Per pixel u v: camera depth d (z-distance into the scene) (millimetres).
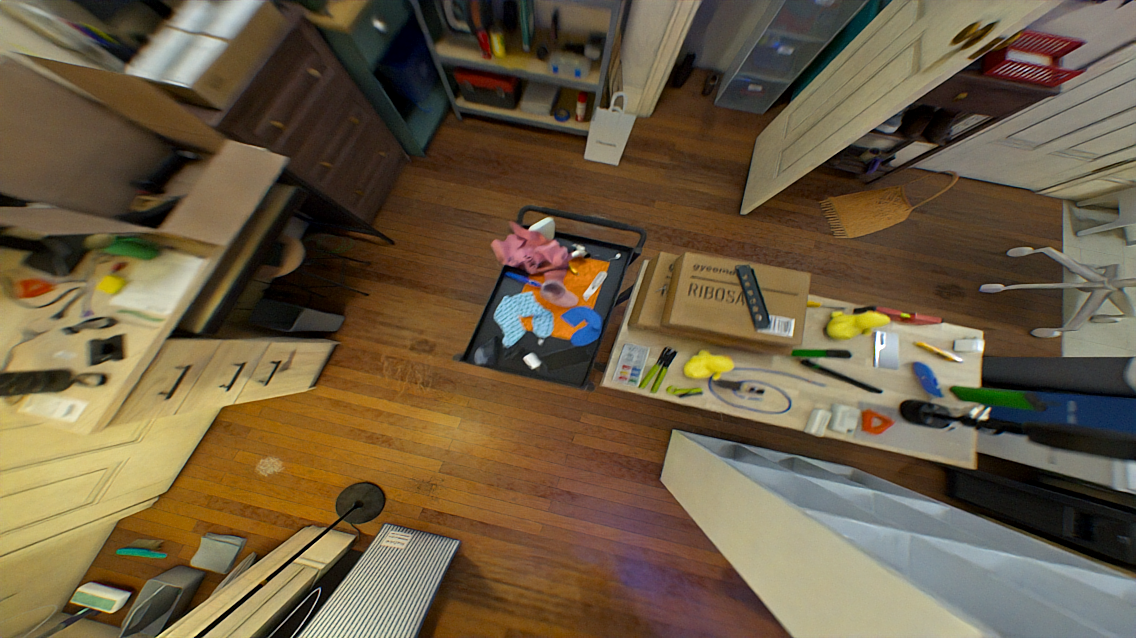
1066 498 1049
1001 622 563
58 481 999
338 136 1261
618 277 782
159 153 855
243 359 1042
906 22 1006
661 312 714
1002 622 562
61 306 795
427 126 1715
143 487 1247
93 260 812
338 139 1265
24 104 647
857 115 1087
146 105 700
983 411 714
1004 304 1607
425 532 1327
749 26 1660
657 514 1361
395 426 1429
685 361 786
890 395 773
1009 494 1210
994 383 1498
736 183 1749
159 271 820
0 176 649
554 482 1385
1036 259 1668
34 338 776
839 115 1173
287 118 1052
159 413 861
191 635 832
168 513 1336
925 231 1697
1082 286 1430
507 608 1274
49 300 798
